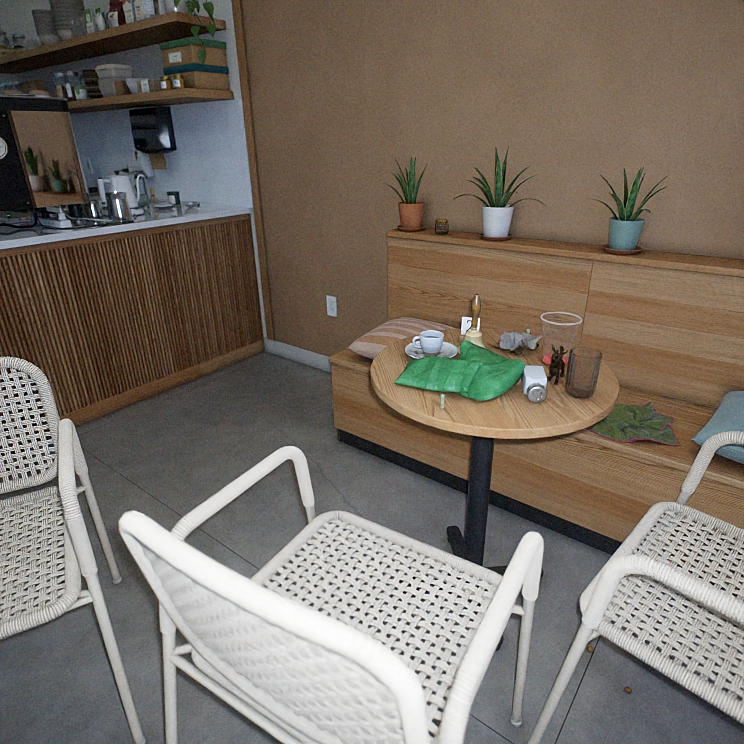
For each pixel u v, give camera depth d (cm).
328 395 281.4
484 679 132.8
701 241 173.2
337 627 54.2
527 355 136.8
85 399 255.1
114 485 210.4
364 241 260.7
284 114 265.1
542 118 190.7
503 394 116.3
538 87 188.0
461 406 111.5
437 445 200.1
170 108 317.1
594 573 164.3
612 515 164.3
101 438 244.1
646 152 174.3
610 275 180.1
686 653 90.8
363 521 121.5
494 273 206.6
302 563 111.5
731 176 162.6
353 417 224.7
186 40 259.0
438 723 123.0
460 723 62.3
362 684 58.9
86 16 295.3
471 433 104.6
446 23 200.4
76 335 244.6
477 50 196.7
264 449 233.2
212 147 305.4
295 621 55.4
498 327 213.6
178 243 274.3
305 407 269.2
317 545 116.2
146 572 81.5
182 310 285.8
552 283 193.6
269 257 308.8
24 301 223.7
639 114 172.0
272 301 320.7
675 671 86.9
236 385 294.7
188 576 68.5
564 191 194.5
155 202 333.7
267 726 82.4
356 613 100.9
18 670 137.0
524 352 138.7
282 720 80.6
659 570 79.3
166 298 276.1
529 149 197.1
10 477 216.6
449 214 226.8
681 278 167.1
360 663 52.8
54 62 369.4
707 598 74.7
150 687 132.2
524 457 177.4
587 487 166.4
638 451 151.0
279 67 257.0
